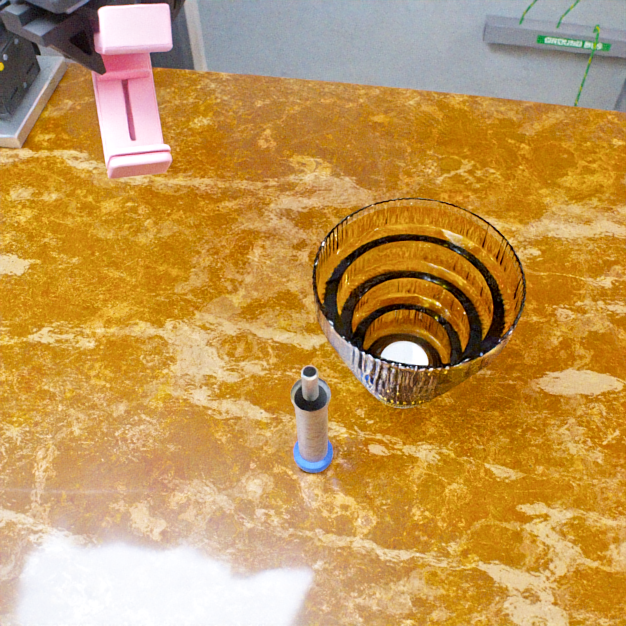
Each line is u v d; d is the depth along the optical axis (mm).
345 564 503
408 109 776
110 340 614
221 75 816
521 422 563
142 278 651
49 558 507
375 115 771
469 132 754
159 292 642
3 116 753
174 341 612
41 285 649
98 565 504
